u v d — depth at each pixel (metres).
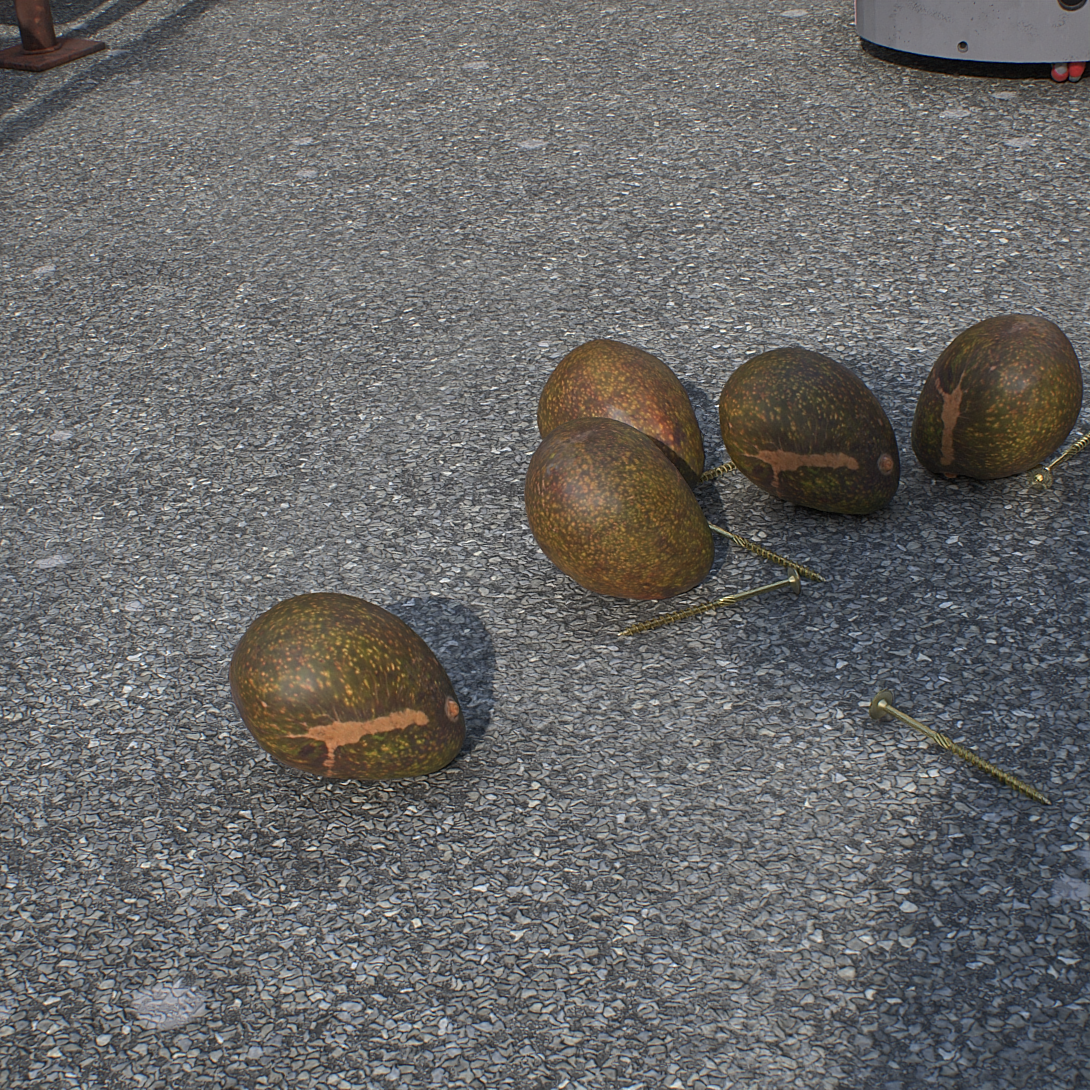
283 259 1.362
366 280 1.311
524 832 0.758
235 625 0.919
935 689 0.820
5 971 0.711
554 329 1.206
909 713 0.806
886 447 0.941
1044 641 0.845
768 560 0.929
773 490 0.957
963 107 1.536
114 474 1.077
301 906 0.730
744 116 1.566
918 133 1.488
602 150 1.519
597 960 0.689
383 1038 0.663
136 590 0.957
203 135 1.654
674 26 1.840
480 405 1.116
